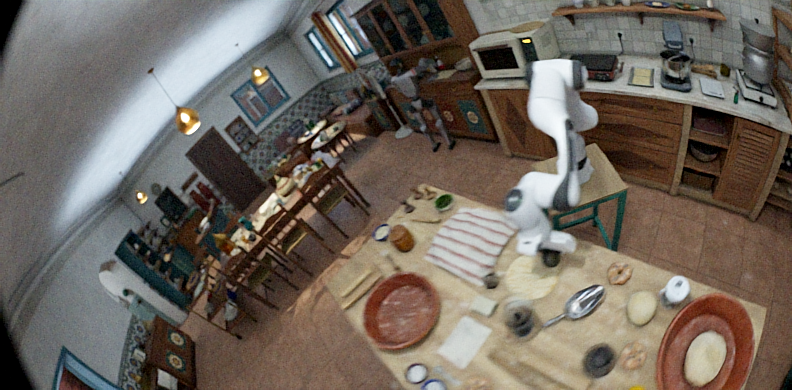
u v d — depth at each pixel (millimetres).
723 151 881
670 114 1072
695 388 255
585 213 1774
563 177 611
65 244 1444
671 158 1237
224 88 5072
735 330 249
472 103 2705
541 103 660
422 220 1388
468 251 1076
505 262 990
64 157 877
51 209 866
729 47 636
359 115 4883
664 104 1071
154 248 4185
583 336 631
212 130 5147
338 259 2855
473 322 872
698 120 1009
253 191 6117
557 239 703
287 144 6296
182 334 2811
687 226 1159
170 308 3479
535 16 1835
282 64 5782
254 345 2413
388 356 918
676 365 358
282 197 3008
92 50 608
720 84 732
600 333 604
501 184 2471
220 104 5117
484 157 2889
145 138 3326
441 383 720
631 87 1204
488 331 819
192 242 4980
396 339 949
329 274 2742
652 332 492
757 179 613
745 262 655
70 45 366
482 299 896
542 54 1688
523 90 1920
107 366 1098
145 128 2928
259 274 2604
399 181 3382
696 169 1087
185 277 4254
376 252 1400
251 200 6128
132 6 705
